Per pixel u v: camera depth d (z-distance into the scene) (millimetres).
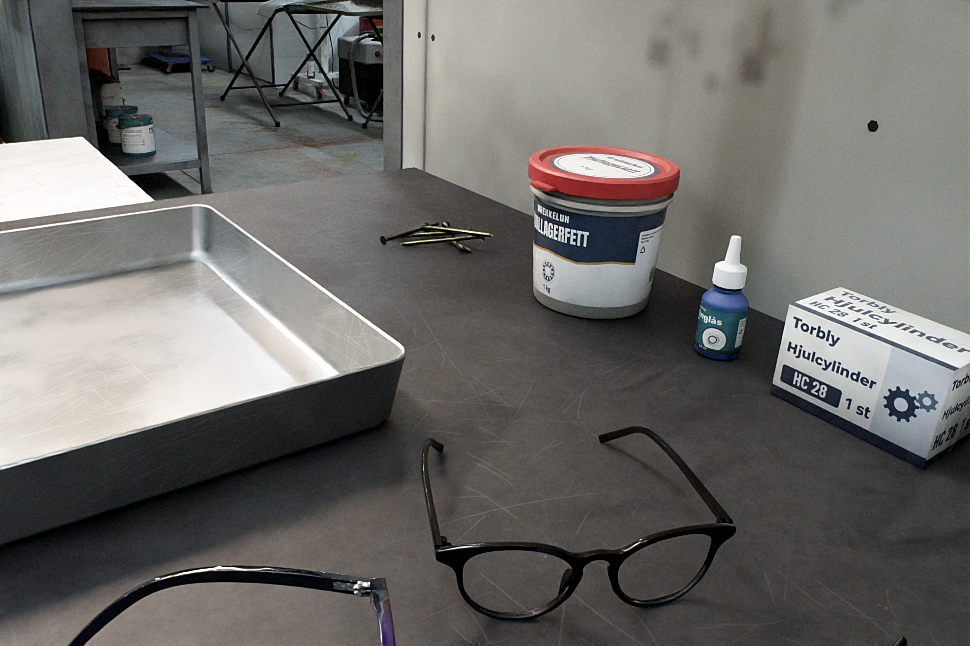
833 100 611
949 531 435
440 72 1014
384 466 467
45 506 387
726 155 700
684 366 600
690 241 752
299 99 6684
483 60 940
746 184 690
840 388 522
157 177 4344
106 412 497
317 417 465
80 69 3504
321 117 6029
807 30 615
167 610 358
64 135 3415
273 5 5390
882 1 565
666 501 450
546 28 845
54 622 347
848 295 559
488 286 725
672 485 464
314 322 583
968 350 486
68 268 685
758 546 418
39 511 387
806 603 381
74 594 363
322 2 5288
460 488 452
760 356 622
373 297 690
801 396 547
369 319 649
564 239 647
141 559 387
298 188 983
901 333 504
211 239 735
